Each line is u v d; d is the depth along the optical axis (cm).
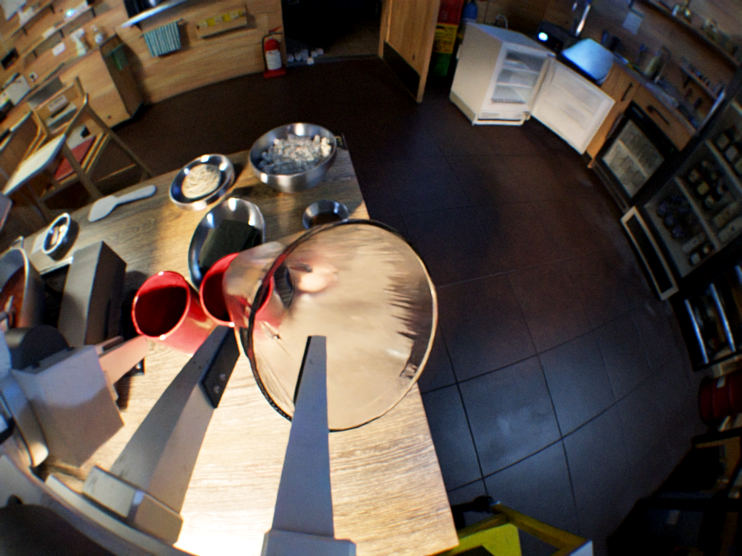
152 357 34.8
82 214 46.3
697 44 53.8
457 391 103.9
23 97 90.0
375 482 30.2
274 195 48.4
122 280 37.8
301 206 47.4
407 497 29.4
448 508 28.7
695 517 38.4
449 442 95.3
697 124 76.5
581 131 142.1
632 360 109.4
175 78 183.7
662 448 85.9
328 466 6.9
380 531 27.2
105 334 30.9
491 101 160.6
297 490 6.2
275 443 31.6
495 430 97.1
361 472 30.7
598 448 90.9
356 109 179.6
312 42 249.4
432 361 108.8
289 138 48.9
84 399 10.6
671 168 95.7
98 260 31.6
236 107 181.5
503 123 182.9
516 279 126.5
